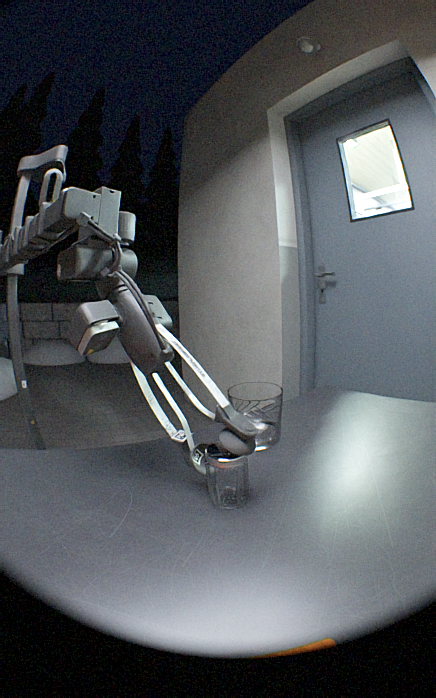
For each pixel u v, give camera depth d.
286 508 0.201
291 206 1.357
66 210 0.228
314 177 1.324
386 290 1.008
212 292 1.832
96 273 0.277
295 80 1.101
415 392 0.845
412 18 0.411
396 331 0.959
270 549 0.137
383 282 1.021
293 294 1.327
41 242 0.298
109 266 0.293
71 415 1.621
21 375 0.525
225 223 1.693
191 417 1.908
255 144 1.421
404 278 0.933
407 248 0.916
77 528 0.124
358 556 0.102
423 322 0.852
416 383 0.848
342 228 1.198
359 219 1.110
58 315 3.601
